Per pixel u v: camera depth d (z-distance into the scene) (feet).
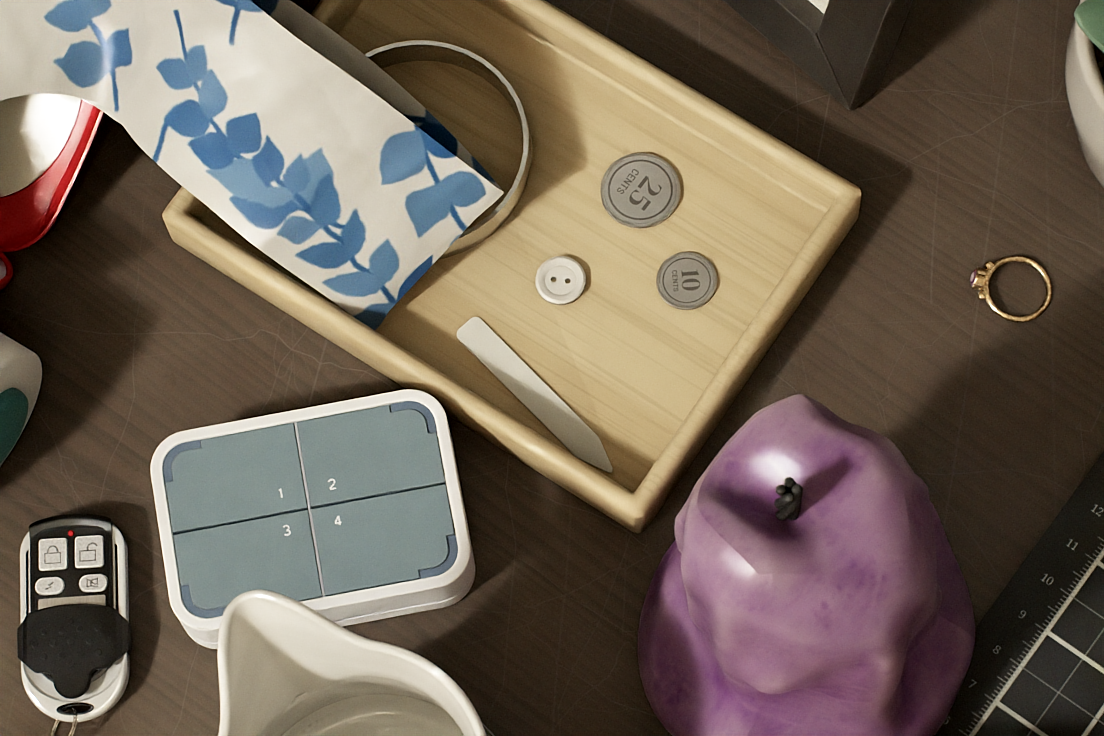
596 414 3.103
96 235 3.196
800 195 3.163
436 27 3.237
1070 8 3.229
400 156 3.046
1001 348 3.121
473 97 3.211
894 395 3.111
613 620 3.053
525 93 3.210
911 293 3.142
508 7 3.208
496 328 3.135
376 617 3.050
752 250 3.149
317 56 2.991
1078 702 3.001
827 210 3.157
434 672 2.746
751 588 2.670
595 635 3.049
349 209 3.064
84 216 3.203
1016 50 3.217
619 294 3.140
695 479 3.093
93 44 3.089
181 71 3.034
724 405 3.078
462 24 3.236
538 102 3.207
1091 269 3.142
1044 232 3.156
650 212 3.160
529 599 3.063
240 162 3.046
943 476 3.083
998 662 3.016
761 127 3.203
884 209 3.170
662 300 3.137
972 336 3.126
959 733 2.997
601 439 3.095
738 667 2.781
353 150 3.039
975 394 3.107
